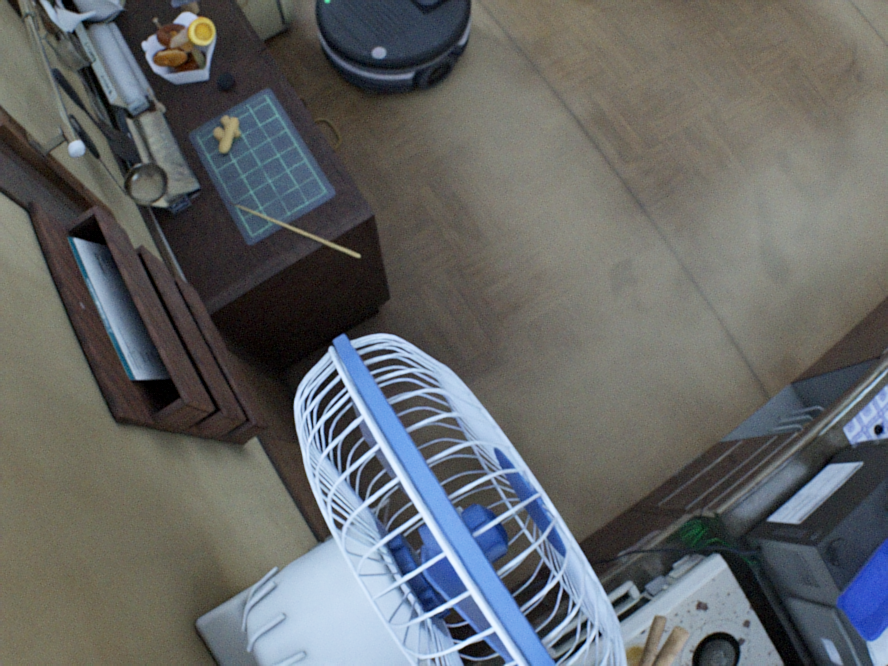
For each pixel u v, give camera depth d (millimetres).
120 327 767
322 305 1904
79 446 534
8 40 931
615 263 2392
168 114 1589
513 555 2174
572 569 507
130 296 827
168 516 641
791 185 2473
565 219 2427
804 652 1314
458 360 2314
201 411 801
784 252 2410
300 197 1536
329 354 495
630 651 1315
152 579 520
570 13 2629
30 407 481
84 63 1088
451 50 2456
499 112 2519
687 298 2367
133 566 502
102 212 800
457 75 2554
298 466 1574
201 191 1538
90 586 417
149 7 1667
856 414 1436
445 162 2471
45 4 1032
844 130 2538
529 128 2505
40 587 356
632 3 2649
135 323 803
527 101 2531
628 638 1321
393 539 504
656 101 2541
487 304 2356
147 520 585
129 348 760
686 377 2305
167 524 626
